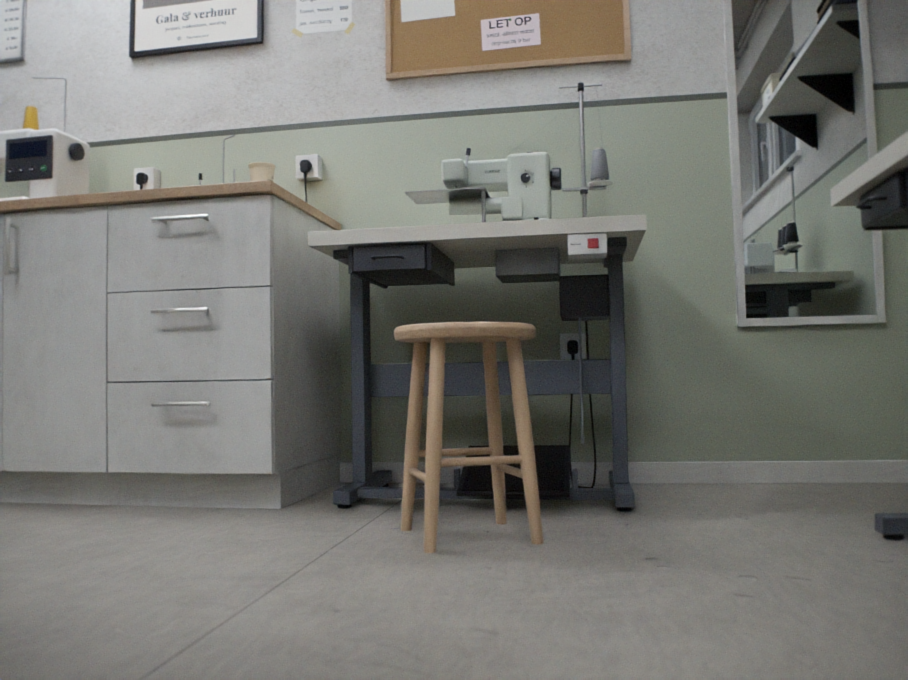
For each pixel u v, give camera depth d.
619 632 1.046
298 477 2.248
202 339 2.104
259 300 2.080
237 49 2.775
